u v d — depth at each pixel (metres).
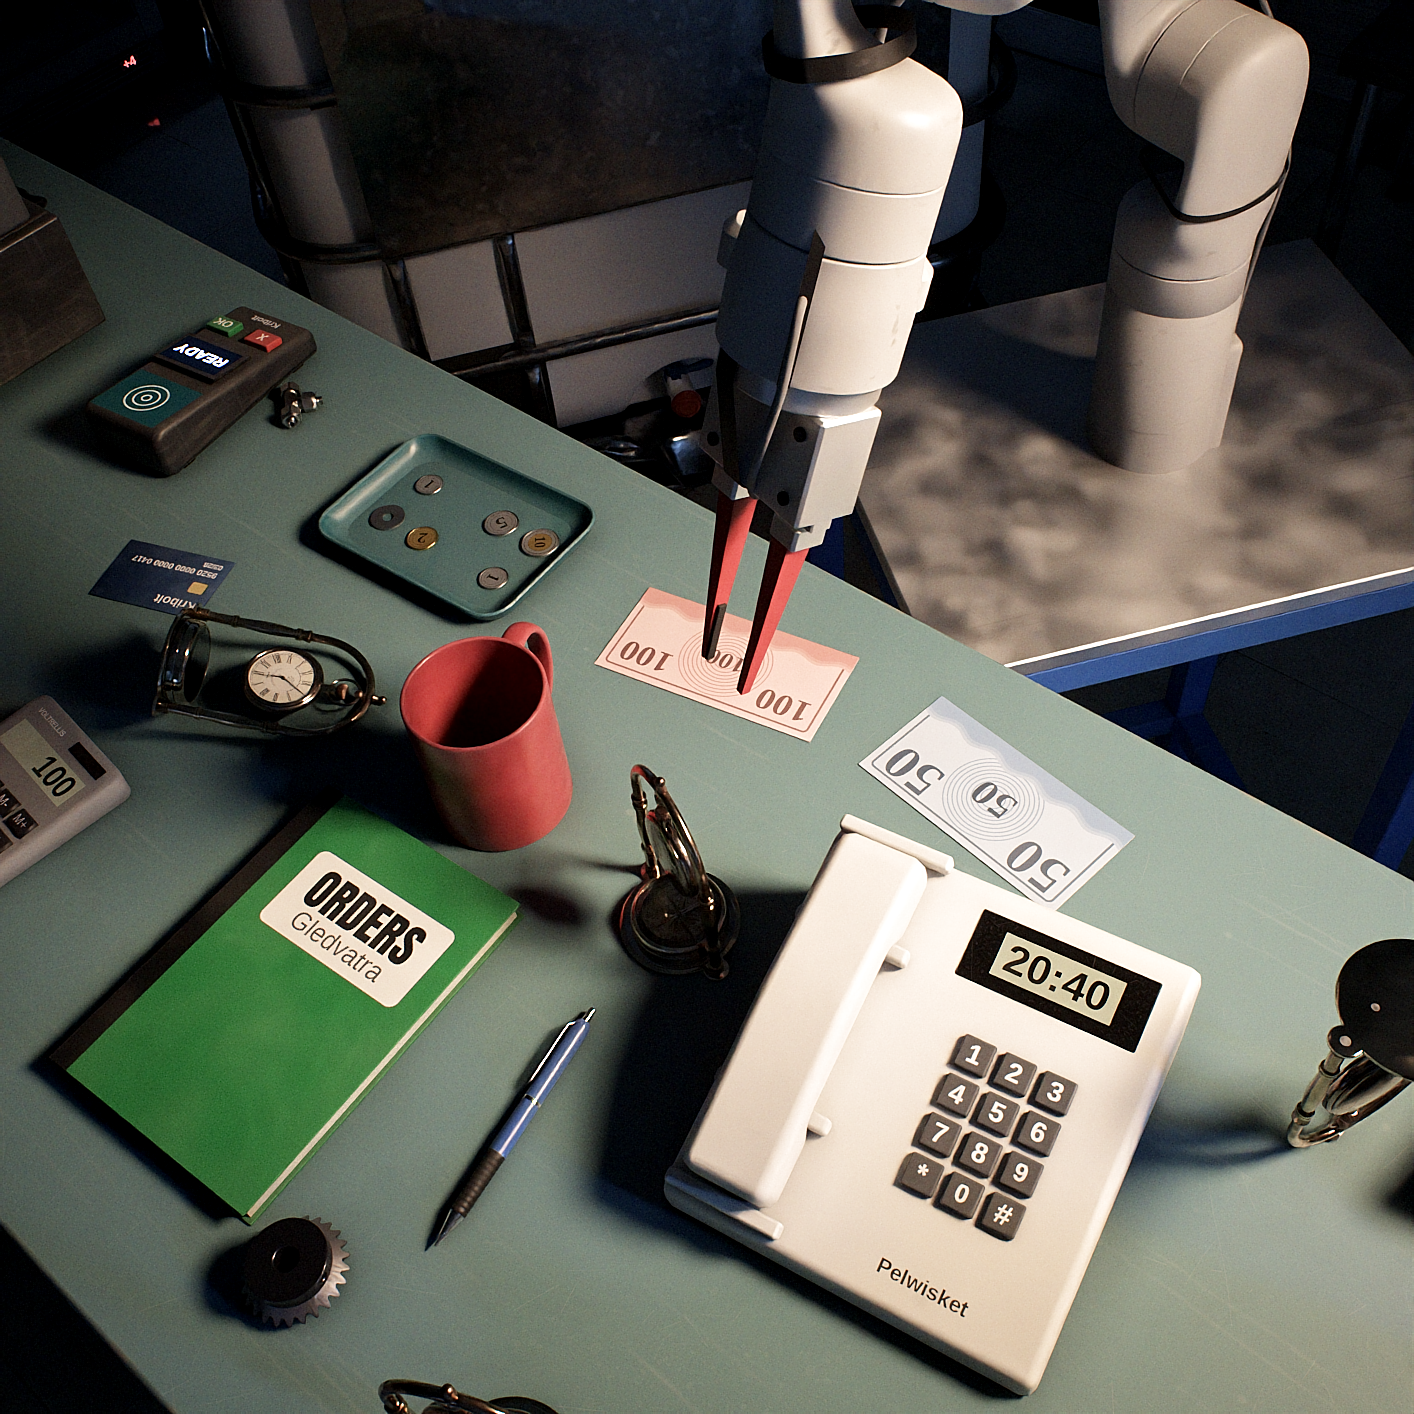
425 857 0.864
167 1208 0.761
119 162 3.114
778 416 0.609
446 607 1.005
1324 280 1.269
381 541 1.044
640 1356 0.698
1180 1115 0.748
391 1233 0.744
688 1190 0.713
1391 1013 0.632
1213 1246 0.708
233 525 1.072
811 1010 0.707
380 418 1.133
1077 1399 0.672
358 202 1.888
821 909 0.730
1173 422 1.103
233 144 3.121
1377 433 1.150
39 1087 0.809
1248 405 1.181
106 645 1.009
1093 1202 0.683
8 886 0.893
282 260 2.052
